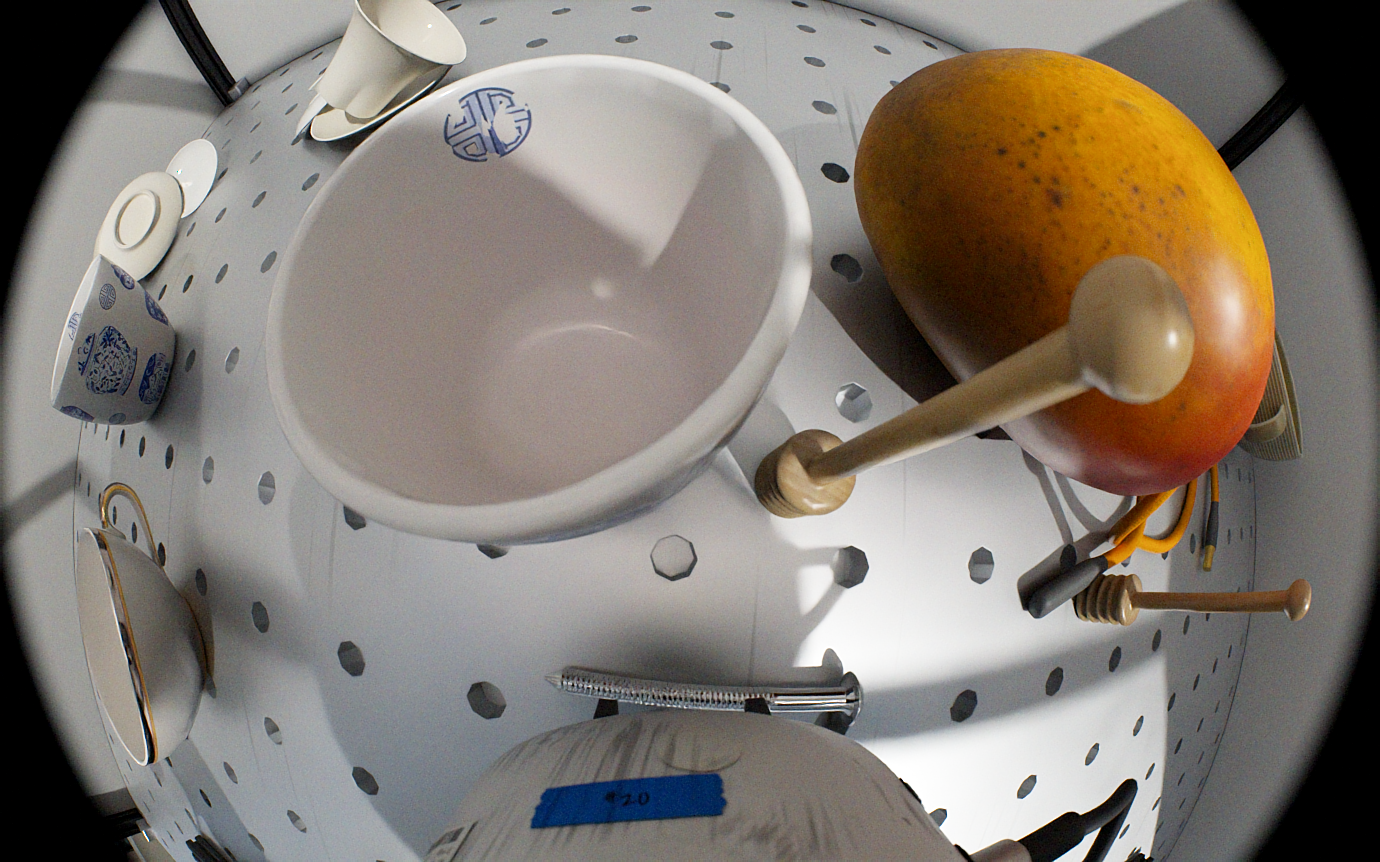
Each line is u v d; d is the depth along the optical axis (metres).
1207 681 0.116
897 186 0.086
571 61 0.054
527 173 0.080
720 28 0.175
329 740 0.094
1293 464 0.101
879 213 0.096
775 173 0.051
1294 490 0.097
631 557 0.117
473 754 0.101
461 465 0.089
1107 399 0.062
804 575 0.120
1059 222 0.056
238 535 0.105
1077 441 0.074
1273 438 0.091
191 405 0.111
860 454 0.072
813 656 0.115
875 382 0.133
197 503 0.104
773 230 0.056
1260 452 0.116
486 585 0.112
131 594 0.050
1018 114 0.054
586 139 0.073
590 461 0.115
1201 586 0.130
